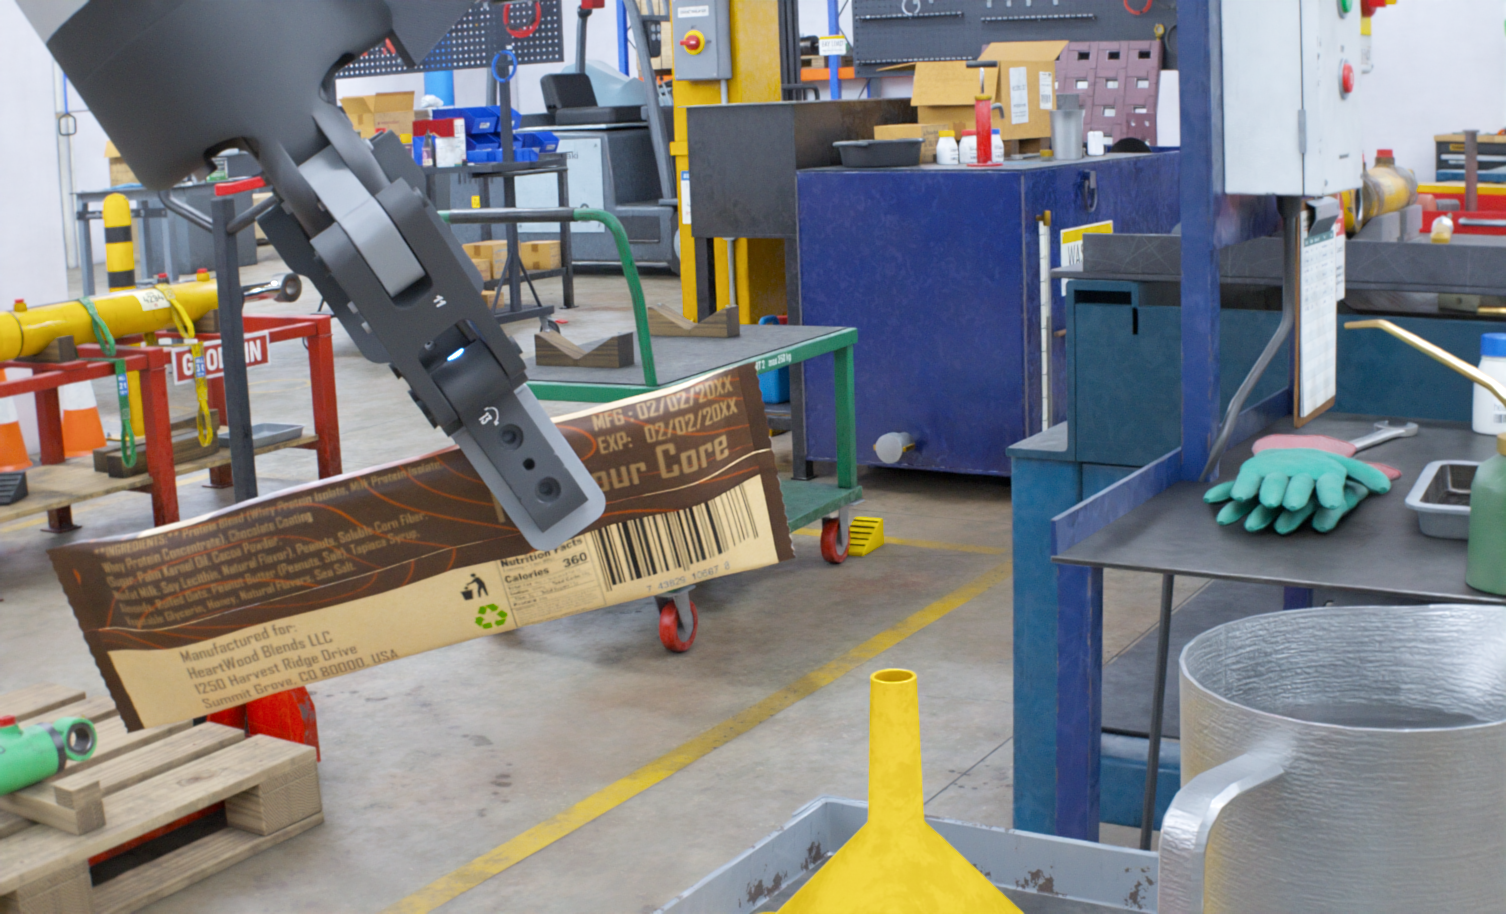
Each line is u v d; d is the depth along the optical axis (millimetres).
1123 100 9616
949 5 10190
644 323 3885
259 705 3369
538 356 4293
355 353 9465
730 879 873
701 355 4353
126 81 398
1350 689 698
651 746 3542
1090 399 2344
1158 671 1731
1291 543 1467
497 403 435
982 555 4888
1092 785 1493
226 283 3406
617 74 19314
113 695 473
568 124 13014
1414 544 1444
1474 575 1306
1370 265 2128
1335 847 573
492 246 10451
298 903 2853
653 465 465
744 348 4443
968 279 5369
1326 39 1612
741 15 6652
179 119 399
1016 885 901
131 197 8996
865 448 5663
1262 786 576
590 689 3900
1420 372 2112
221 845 3035
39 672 4108
